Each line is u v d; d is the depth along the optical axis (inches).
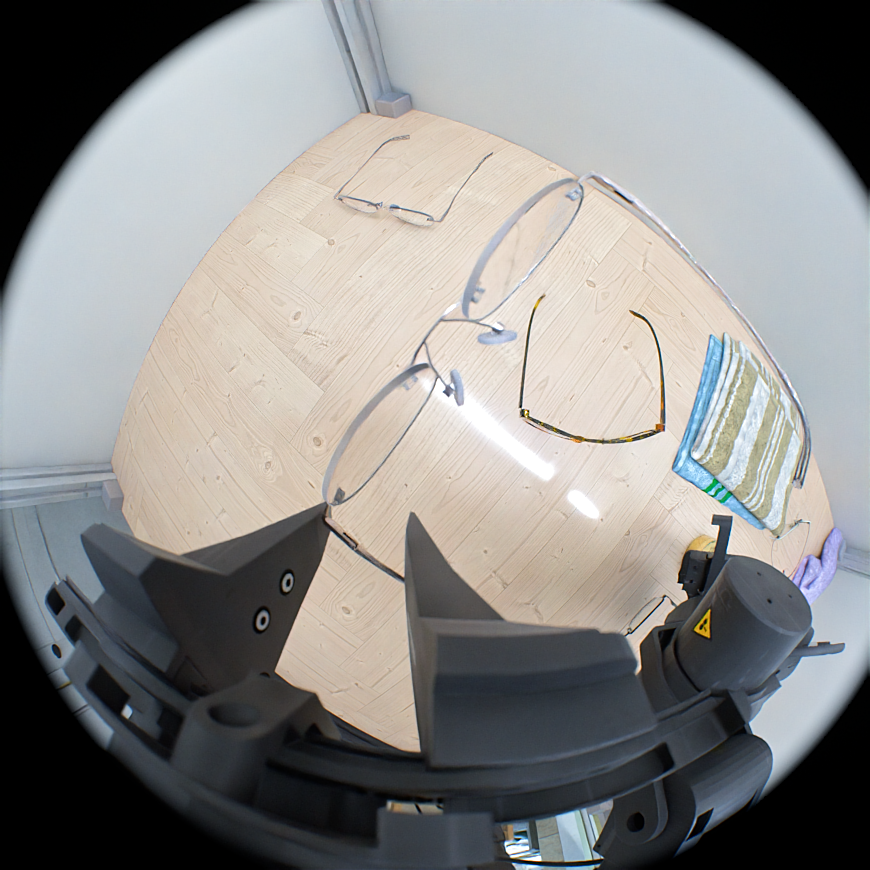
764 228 5.47
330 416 11.12
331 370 11.15
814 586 8.06
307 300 11.25
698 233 8.71
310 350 11.20
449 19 3.73
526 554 10.80
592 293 10.86
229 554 2.22
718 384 9.83
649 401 10.72
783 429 9.14
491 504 10.87
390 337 11.09
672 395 10.68
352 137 11.43
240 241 11.50
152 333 11.33
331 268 11.24
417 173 11.21
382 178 11.27
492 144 11.13
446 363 11.00
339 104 9.79
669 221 9.49
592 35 2.67
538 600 10.74
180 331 11.54
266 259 11.39
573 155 9.77
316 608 11.04
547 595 10.73
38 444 4.44
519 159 11.06
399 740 10.79
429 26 4.34
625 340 10.79
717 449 9.30
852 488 6.90
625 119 6.09
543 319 10.91
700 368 10.64
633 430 10.73
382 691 10.88
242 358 11.32
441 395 10.99
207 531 11.29
